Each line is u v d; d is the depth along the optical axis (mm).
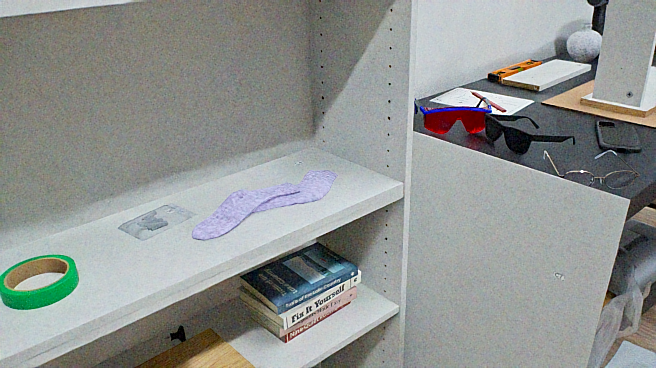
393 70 1016
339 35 1094
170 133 1019
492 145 1173
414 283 1267
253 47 1079
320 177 1082
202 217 973
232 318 1172
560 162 1086
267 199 996
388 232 1156
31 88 846
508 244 1064
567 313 1001
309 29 1154
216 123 1076
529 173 1002
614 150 1130
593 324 969
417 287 1262
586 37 1702
